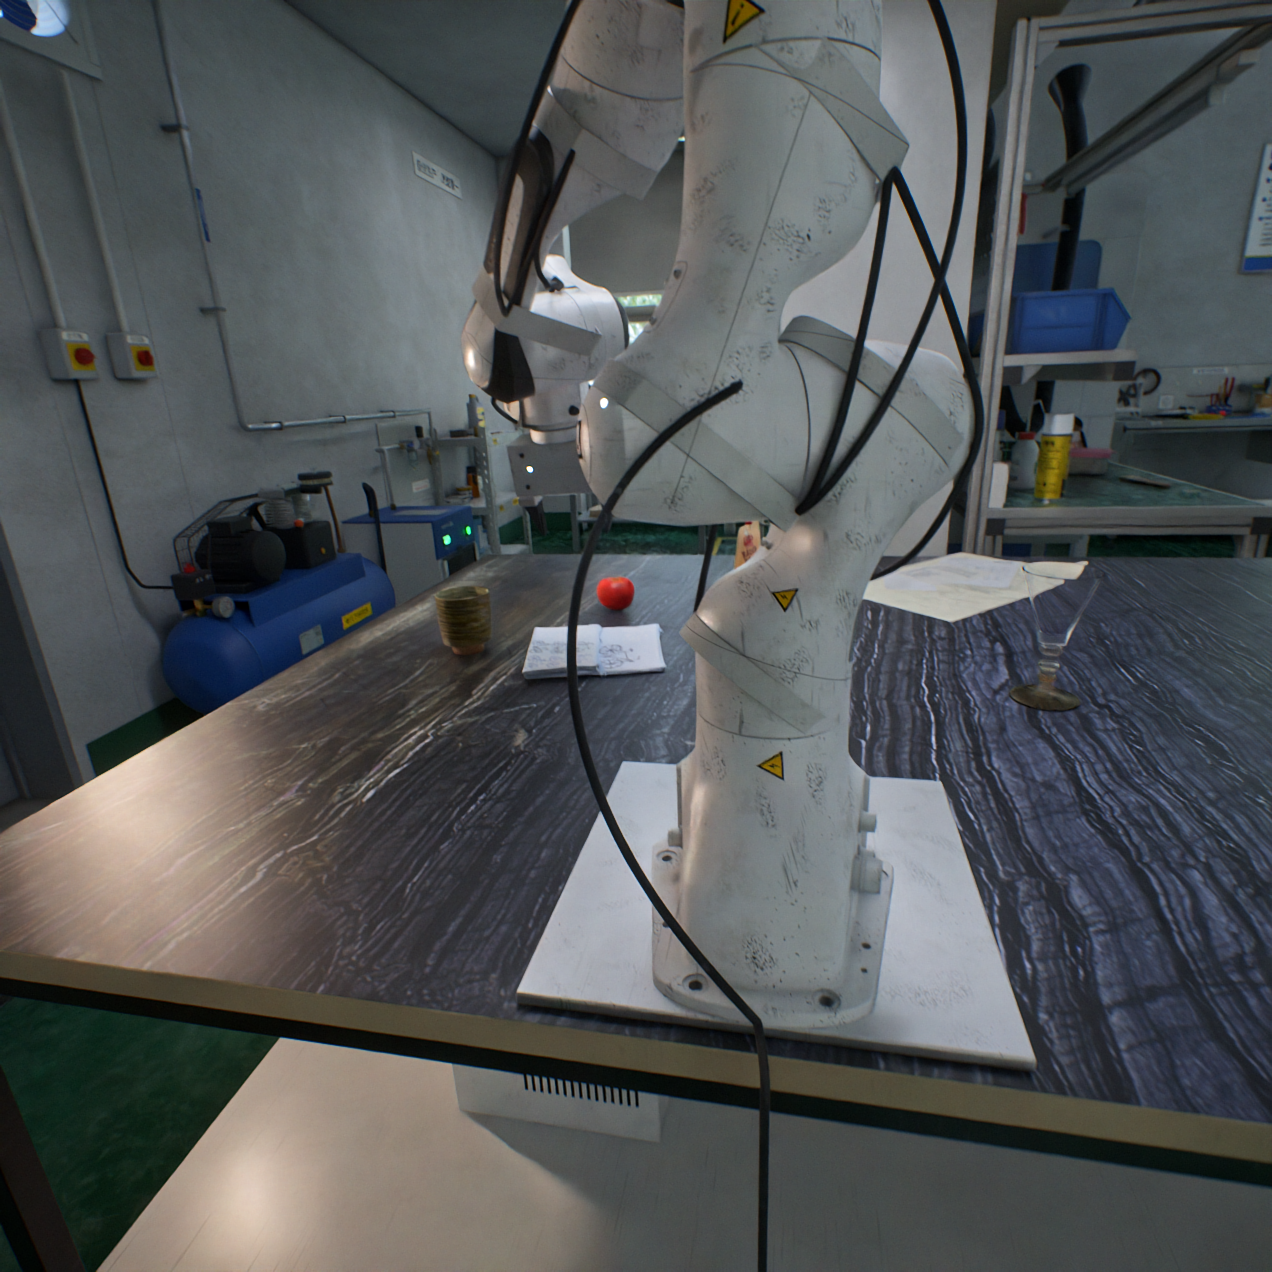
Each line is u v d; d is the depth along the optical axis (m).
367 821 0.693
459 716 0.907
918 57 1.479
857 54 0.382
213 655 2.256
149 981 0.527
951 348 1.632
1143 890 0.560
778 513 0.450
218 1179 0.885
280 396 3.030
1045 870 0.587
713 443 0.423
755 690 0.480
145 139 2.375
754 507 0.457
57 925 0.572
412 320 4.074
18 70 1.983
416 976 0.507
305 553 2.669
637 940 0.518
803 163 0.388
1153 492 1.822
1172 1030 0.442
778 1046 0.443
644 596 1.379
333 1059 1.039
